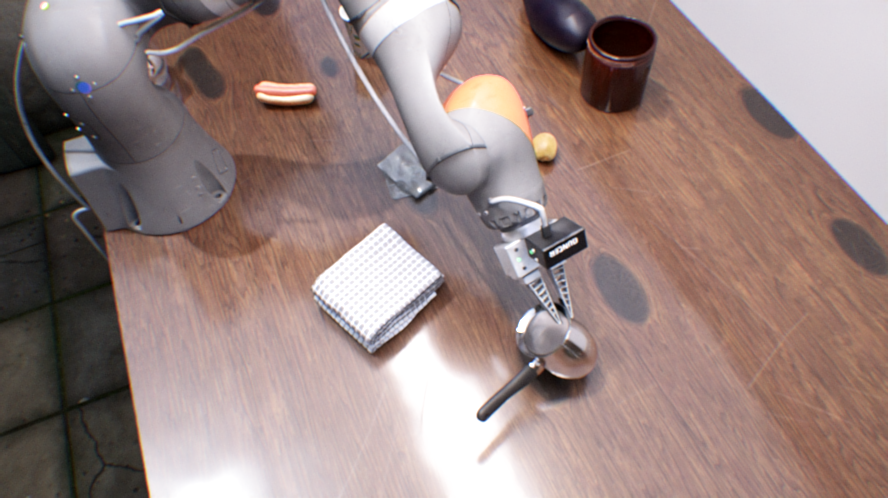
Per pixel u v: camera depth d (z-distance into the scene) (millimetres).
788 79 1312
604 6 1569
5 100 2324
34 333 2196
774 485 978
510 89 935
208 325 1164
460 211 1270
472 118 892
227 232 1269
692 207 1250
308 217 1279
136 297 1201
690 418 1037
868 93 1152
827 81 1225
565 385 1076
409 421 1056
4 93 2303
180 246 1257
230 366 1121
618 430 1033
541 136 1305
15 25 2319
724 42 1447
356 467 1021
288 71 1500
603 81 1326
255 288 1200
